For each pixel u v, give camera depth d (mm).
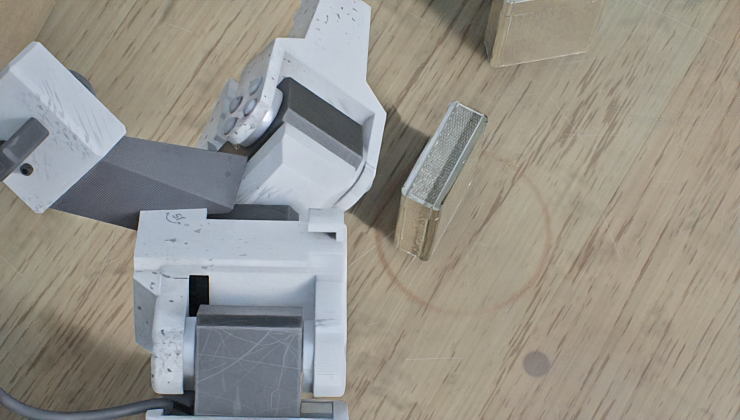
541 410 802
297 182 629
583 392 804
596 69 841
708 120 837
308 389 585
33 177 606
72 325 805
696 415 803
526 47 824
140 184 608
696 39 846
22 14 836
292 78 649
